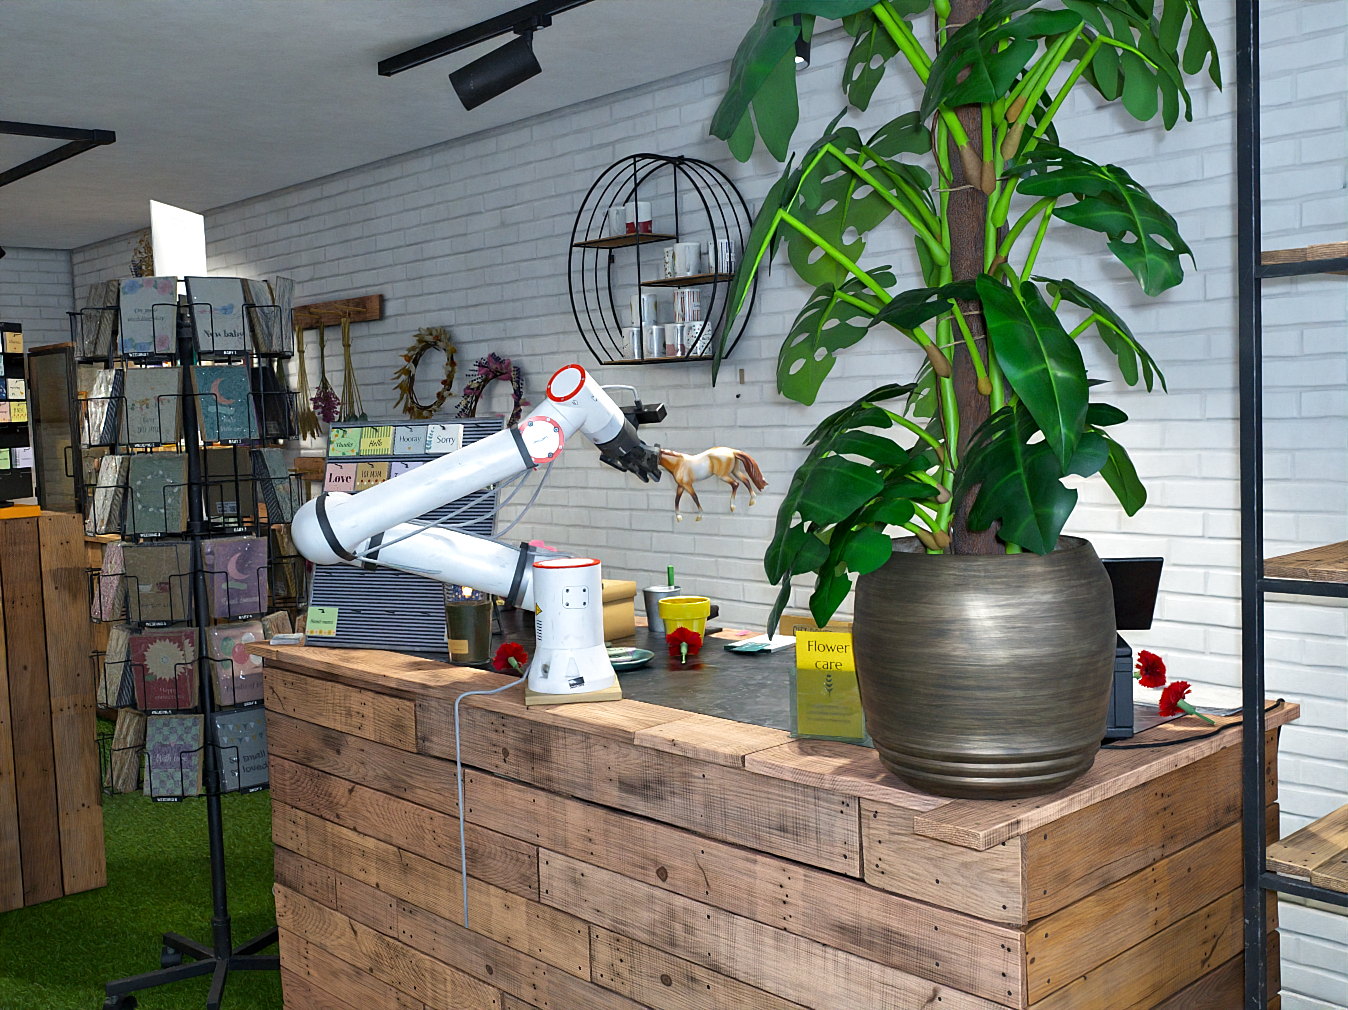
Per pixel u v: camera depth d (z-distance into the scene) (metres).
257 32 3.488
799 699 2.047
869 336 3.650
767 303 3.907
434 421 2.966
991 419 1.588
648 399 4.300
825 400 3.775
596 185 4.406
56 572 4.086
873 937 1.834
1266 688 2.940
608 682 2.370
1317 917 2.895
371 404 5.500
